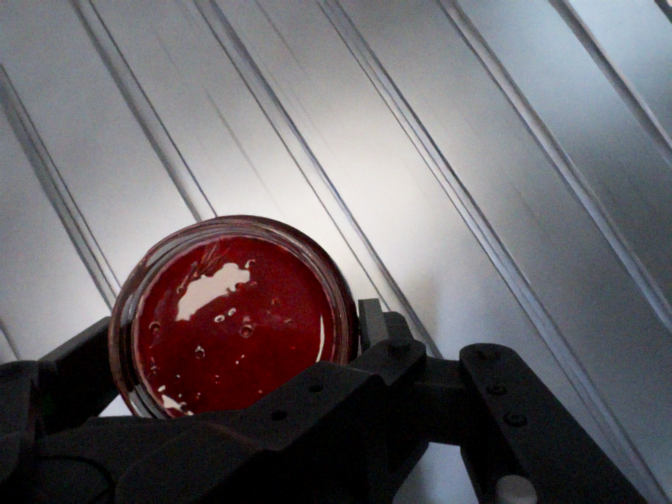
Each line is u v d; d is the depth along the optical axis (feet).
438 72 0.769
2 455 0.175
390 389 0.262
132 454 0.216
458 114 0.759
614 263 0.733
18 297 0.685
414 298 0.711
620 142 0.765
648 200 0.752
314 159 0.741
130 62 0.748
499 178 0.746
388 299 0.749
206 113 0.741
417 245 0.724
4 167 0.714
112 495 0.186
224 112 0.742
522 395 0.238
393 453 0.294
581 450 0.190
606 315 0.720
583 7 0.800
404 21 0.780
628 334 0.717
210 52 0.756
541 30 0.789
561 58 0.783
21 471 0.174
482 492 0.252
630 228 0.743
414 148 0.747
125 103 0.737
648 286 0.743
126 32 0.756
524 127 0.761
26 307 0.684
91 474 0.202
